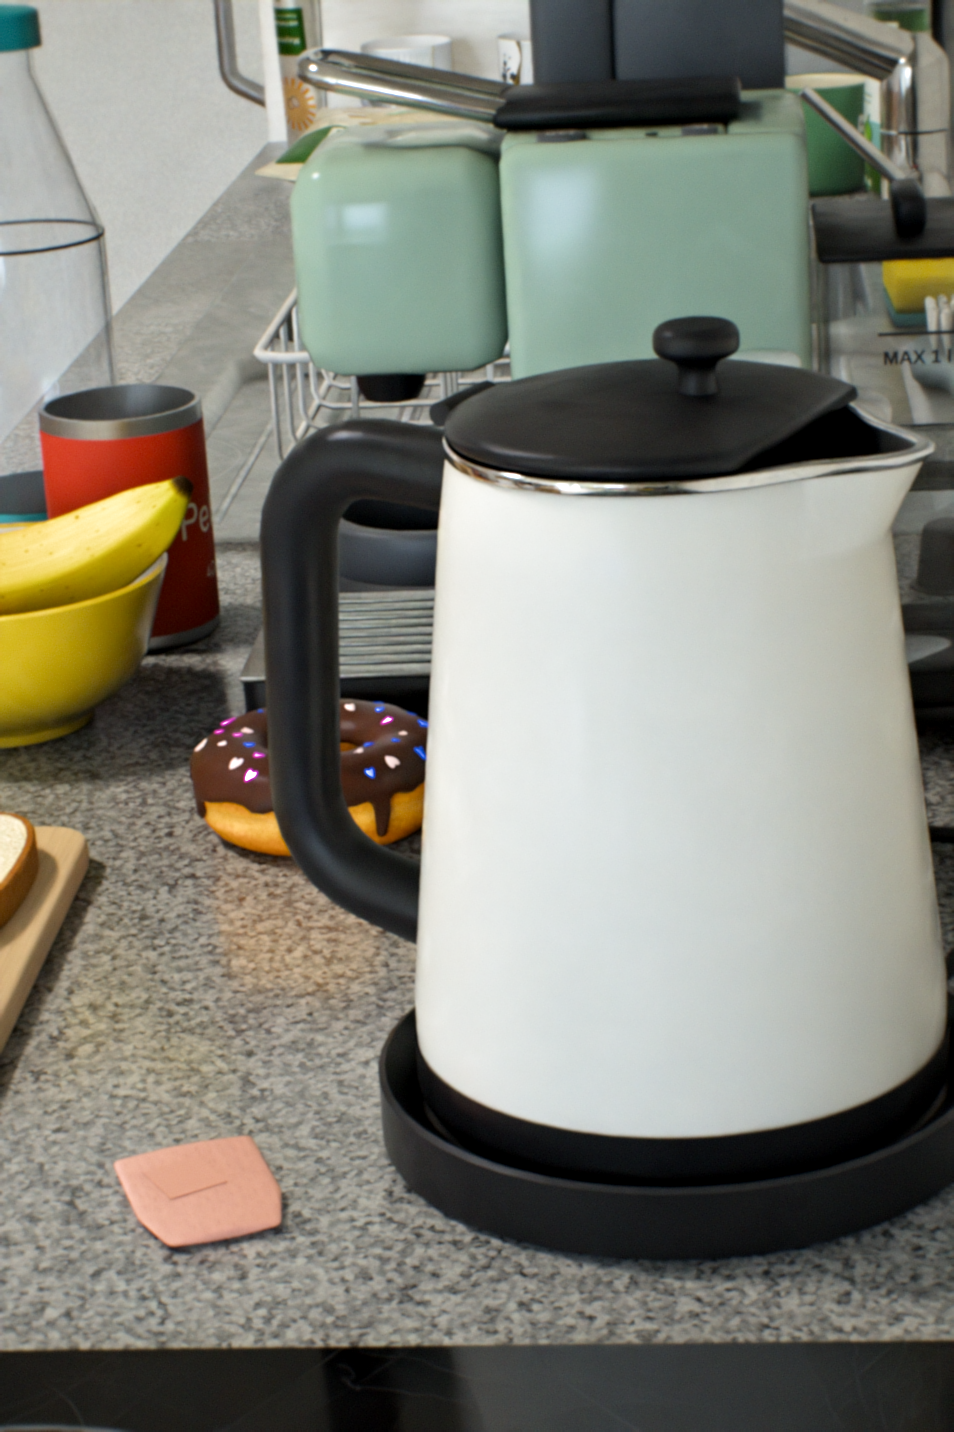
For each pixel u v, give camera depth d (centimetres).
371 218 117.1
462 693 84.7
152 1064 98.1
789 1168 84.8
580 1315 81.9
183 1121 94.2
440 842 86.9
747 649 81.3
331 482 90.3
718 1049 83.5
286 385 168.8
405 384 123.6
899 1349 78.6
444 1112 88.6
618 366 88.2
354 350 119.0
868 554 82.9
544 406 84.2
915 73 205.8
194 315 209.6
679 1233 83.8
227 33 284.0
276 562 92.1
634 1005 83.4
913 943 86.3
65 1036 100.5
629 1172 84.7
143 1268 85.7
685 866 82.3
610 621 81.1
